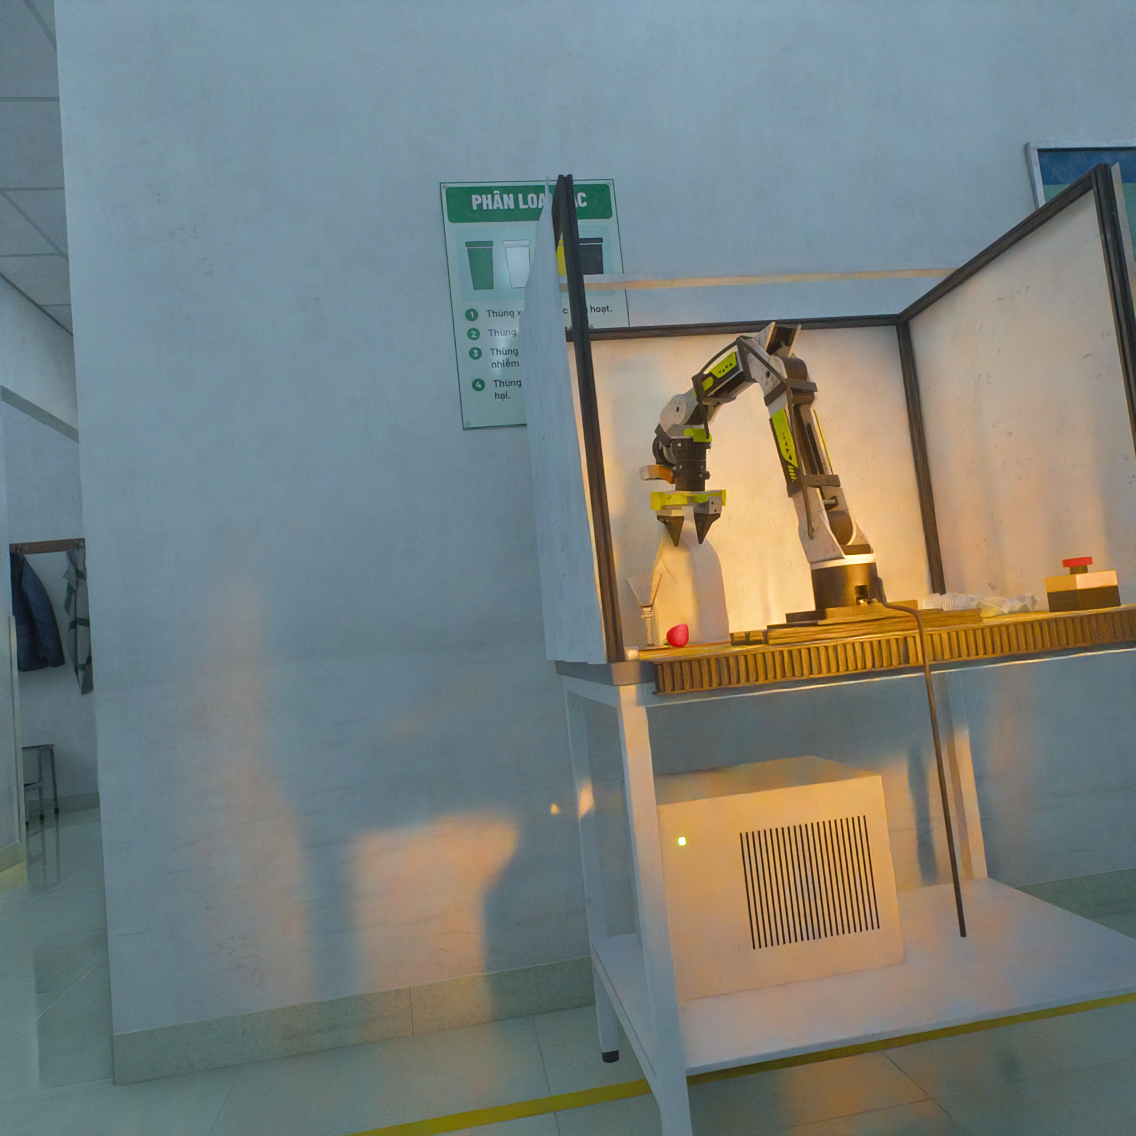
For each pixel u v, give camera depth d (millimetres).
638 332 1764
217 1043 1741
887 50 2198
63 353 5140
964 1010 1184
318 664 1849
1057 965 1295
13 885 3617
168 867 1767
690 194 2080
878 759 2011
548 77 2056
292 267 1923
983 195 2198
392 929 1818
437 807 1856
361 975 1801
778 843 1348
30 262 4339
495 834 1868
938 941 1433
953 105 2211
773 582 1796
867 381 1860
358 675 1859
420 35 2020
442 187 1987
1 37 2840
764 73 2141
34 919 3036
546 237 1241
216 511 1849
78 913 3055
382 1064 1682
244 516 1856
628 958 1500
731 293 2071
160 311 1872
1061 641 1164
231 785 1800
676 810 1331
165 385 1858
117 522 1817
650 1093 1475
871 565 1221
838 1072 1480
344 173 1961
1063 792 2071
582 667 1344
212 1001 1754
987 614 1388
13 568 5670
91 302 1853
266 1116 1532
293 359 1904
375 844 1830
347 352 1923
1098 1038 1502
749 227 2095
